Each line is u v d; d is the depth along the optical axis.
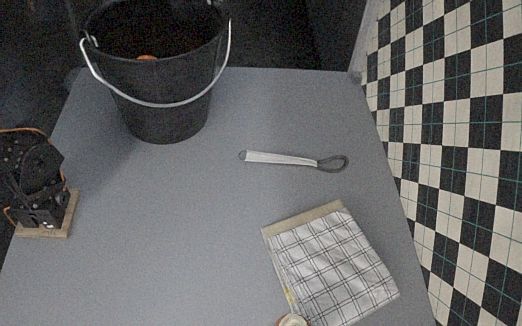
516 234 0.431
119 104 0.759
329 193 0.787
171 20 0.838
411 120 0.737
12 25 2.606
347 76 1.056
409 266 0.689
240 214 0.741
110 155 0.814
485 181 0.501
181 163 0.813
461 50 0.550
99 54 0.611
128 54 0.847
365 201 0.780
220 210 0.744
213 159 0.825
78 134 0.849
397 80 0.798
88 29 0.688
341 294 0.631
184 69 0.667
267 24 2.710
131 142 0.842
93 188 0.756
